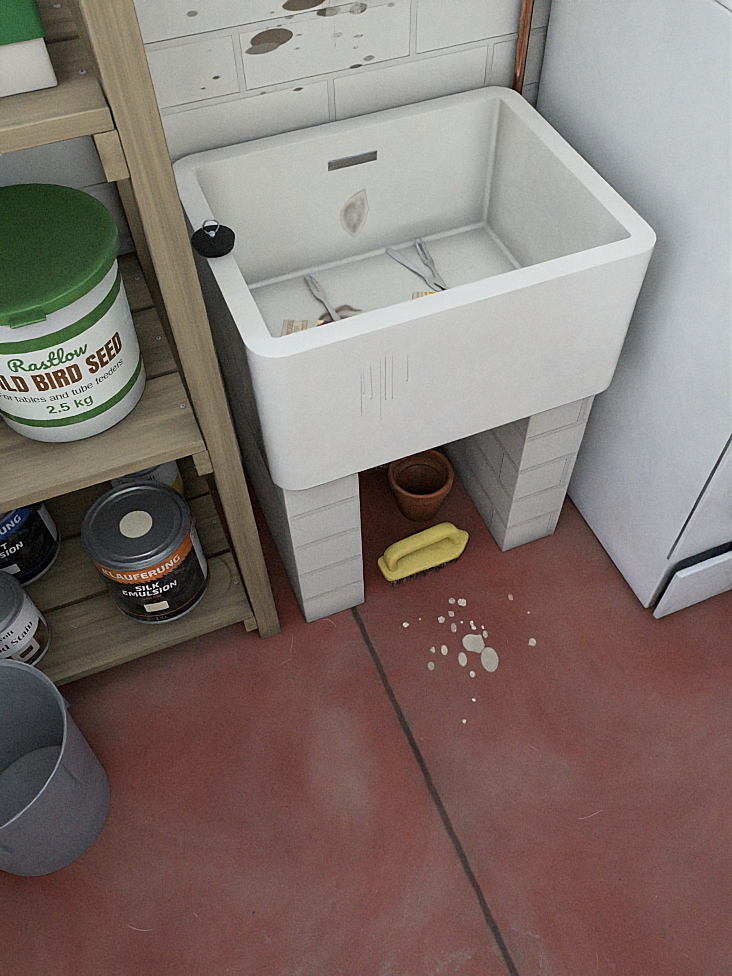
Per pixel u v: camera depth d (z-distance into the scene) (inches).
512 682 49.74
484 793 45.89
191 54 37.10
